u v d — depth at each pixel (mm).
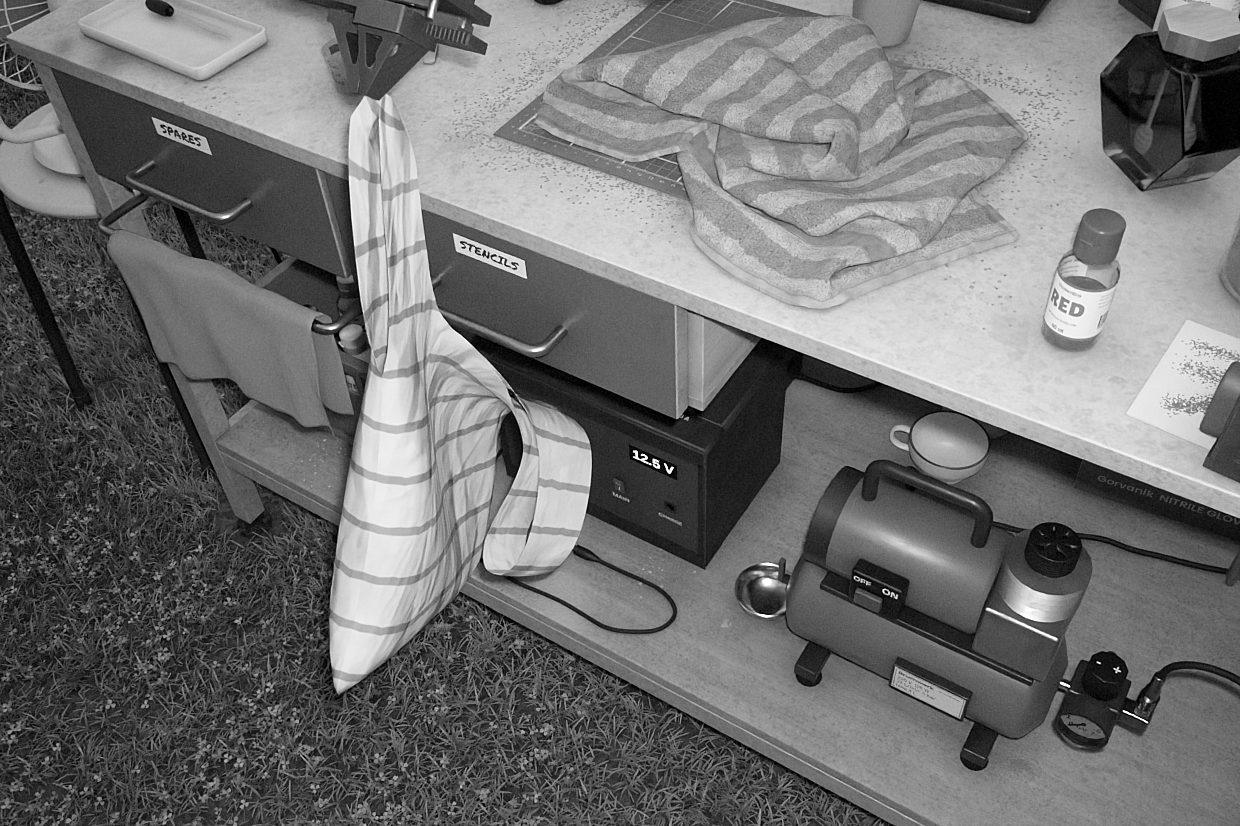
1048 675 1088
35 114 1611
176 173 1120
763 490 1422
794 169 858
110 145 1155
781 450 1465
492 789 1366
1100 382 747
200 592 1596
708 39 972
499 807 1370
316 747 1427
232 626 1560
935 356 770
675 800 1356
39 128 1437
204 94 1036
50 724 1464
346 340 1432
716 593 1322
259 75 1054
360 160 750
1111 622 1274
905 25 1020
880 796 1155
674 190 903
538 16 1107
